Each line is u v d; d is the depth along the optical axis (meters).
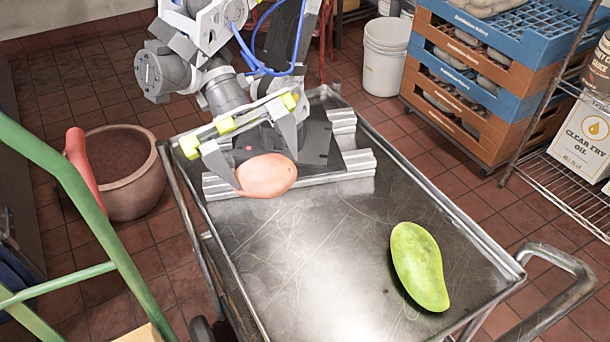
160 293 1.608
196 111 2.386
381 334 0.599
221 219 0.741
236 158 0.778
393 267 0.674
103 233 0.605
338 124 0.877
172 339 0.902
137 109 2.398
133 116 2.354
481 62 1.710
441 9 1.790
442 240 0.710
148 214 1.873
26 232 1.614
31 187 1.954
